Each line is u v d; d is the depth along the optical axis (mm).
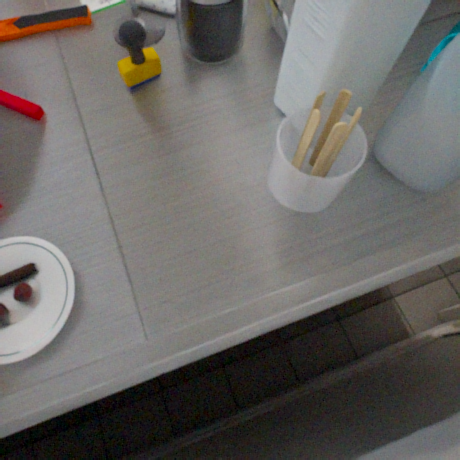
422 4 297
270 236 374
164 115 439
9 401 231
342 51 301
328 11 288
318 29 308
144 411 1117
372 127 422
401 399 527
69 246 378
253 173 404
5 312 336
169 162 413
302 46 337
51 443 1092
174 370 1159
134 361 238
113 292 357
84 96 455
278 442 565
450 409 406
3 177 413
